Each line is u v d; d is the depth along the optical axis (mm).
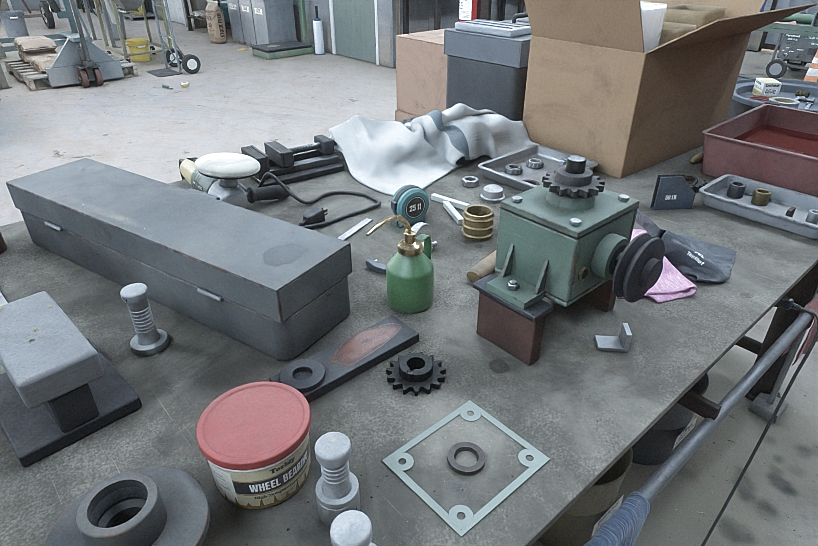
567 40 1409
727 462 1649
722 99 1596
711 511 1510
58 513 602
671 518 1492
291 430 596
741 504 1528
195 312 883
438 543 573
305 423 602
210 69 6376
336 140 1478
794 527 1469
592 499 1282
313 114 4801
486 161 1441
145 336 822
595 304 929
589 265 761
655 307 933
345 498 574
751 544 1428
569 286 747
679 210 1258
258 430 596
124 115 4775
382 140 1459
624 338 827
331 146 1463
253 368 802
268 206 1277
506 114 1694
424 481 637
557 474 646
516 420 717
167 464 658
